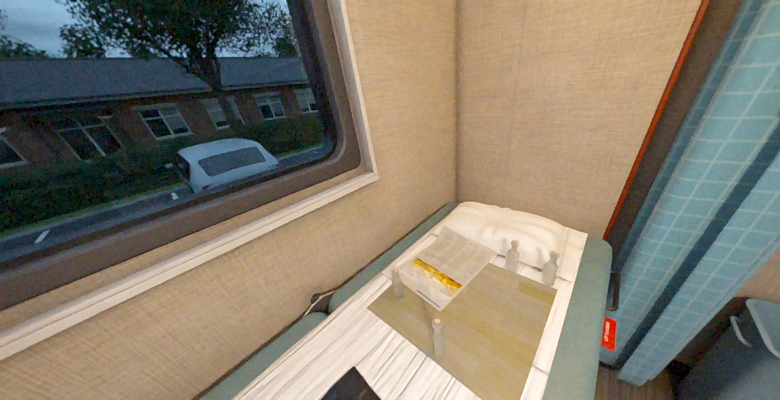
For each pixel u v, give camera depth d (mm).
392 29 684
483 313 567
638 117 700
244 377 504
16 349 309
